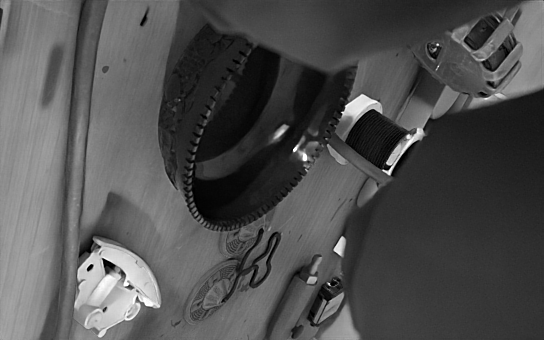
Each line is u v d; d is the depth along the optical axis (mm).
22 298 395
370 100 569
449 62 536
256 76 426
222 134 437
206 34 351
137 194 419
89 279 423
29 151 329
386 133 555
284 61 436
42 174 346
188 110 349
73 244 383
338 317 942
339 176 652
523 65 719
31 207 354
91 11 295
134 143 387
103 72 335
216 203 434
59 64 311
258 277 653
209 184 442
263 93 444
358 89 567
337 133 570
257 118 456
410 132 546
